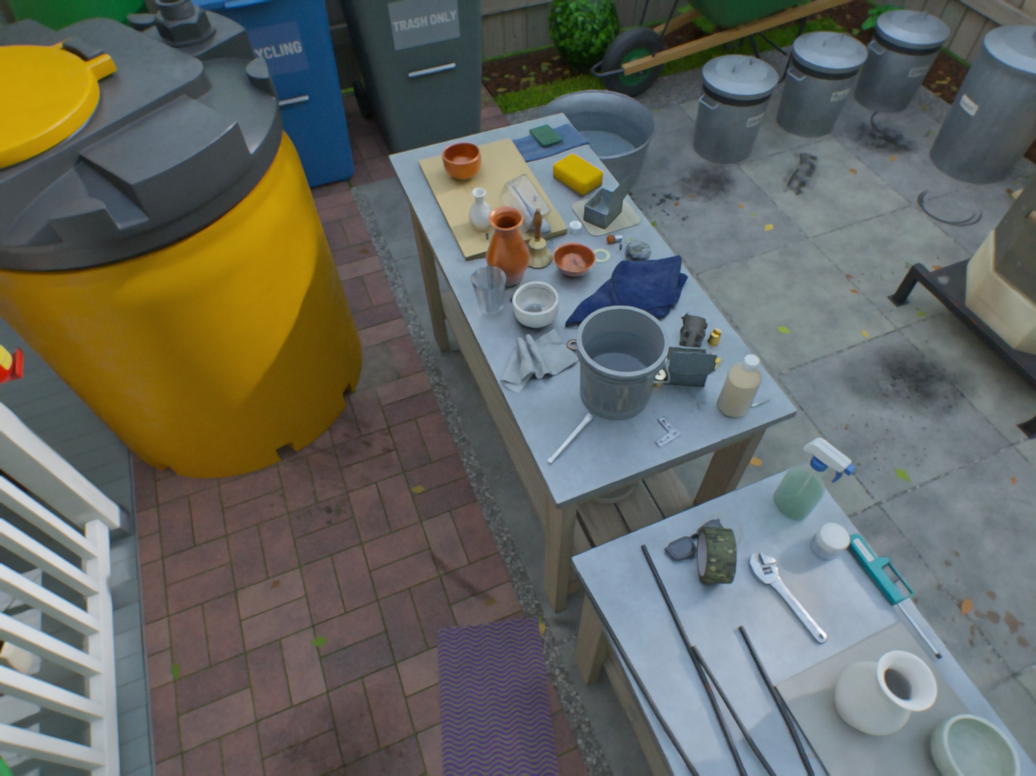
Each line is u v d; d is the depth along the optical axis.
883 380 2.611
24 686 1.512
